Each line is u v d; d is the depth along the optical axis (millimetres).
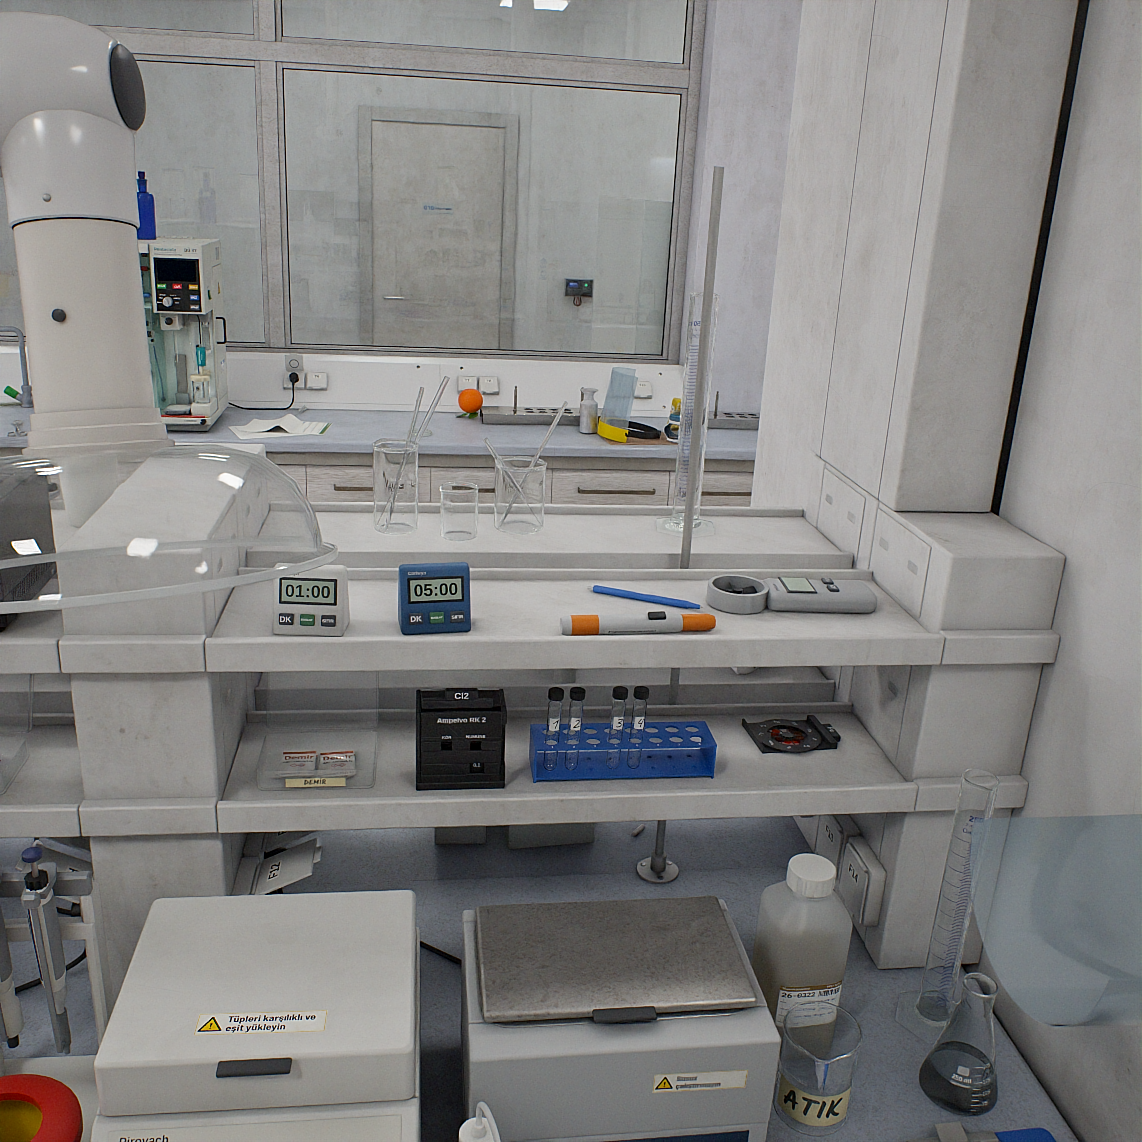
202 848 1184
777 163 4436
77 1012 1232
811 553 1453
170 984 970
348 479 3974
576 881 1522
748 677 1551
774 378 2239
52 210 737
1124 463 1110
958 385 1294
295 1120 909
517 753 1312
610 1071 991
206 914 1065
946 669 1238
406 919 1076
